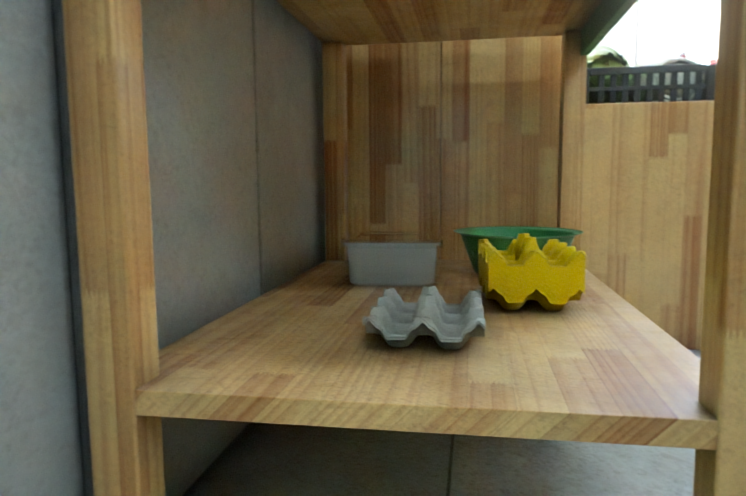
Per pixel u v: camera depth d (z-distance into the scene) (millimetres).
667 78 1218
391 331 576
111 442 458
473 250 975
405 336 532
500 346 563
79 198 439
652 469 698
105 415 456
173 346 572
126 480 460
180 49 630
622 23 6489
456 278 958
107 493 464
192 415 447
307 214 1116
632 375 476
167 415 450
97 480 464
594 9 940
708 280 404
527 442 773
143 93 459
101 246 441
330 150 1165
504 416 408
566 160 1096
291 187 1017
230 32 758
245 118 810
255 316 698
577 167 1094
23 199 413
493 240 931
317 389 450
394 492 651
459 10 939
